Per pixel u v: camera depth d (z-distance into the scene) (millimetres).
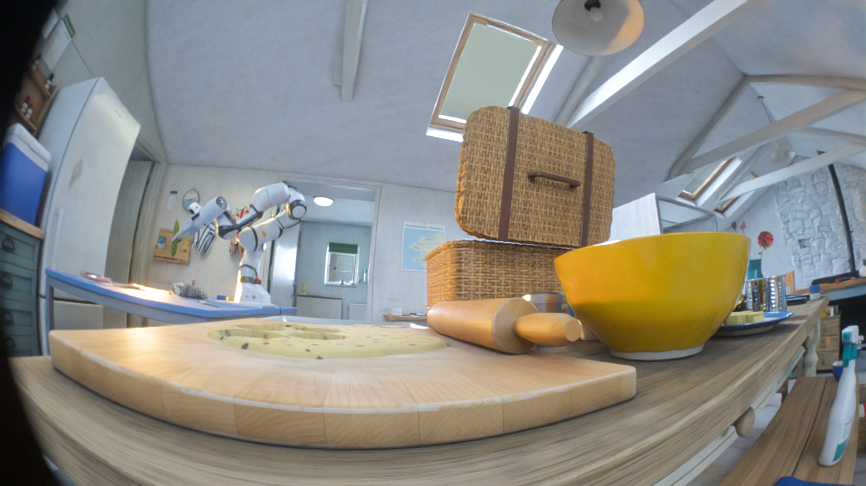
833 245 2923
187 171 1904
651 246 247
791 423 404
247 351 175
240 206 2132
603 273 281
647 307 256
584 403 155
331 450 99
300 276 4768
